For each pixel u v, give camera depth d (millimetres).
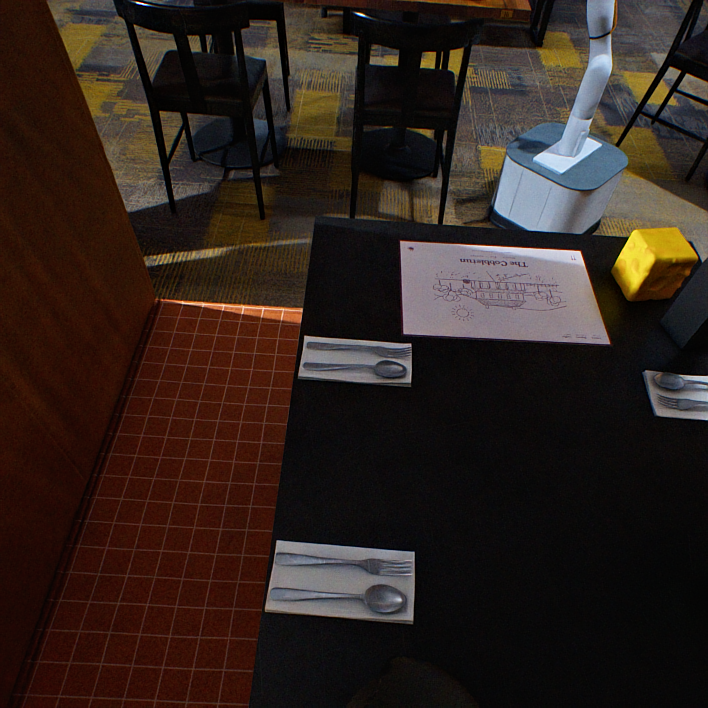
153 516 1067
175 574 1006
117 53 3120
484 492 785
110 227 1098
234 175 2503
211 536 1051
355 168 2147
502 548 738
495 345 949
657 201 2566
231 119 2521
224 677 911
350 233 1103
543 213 2185
